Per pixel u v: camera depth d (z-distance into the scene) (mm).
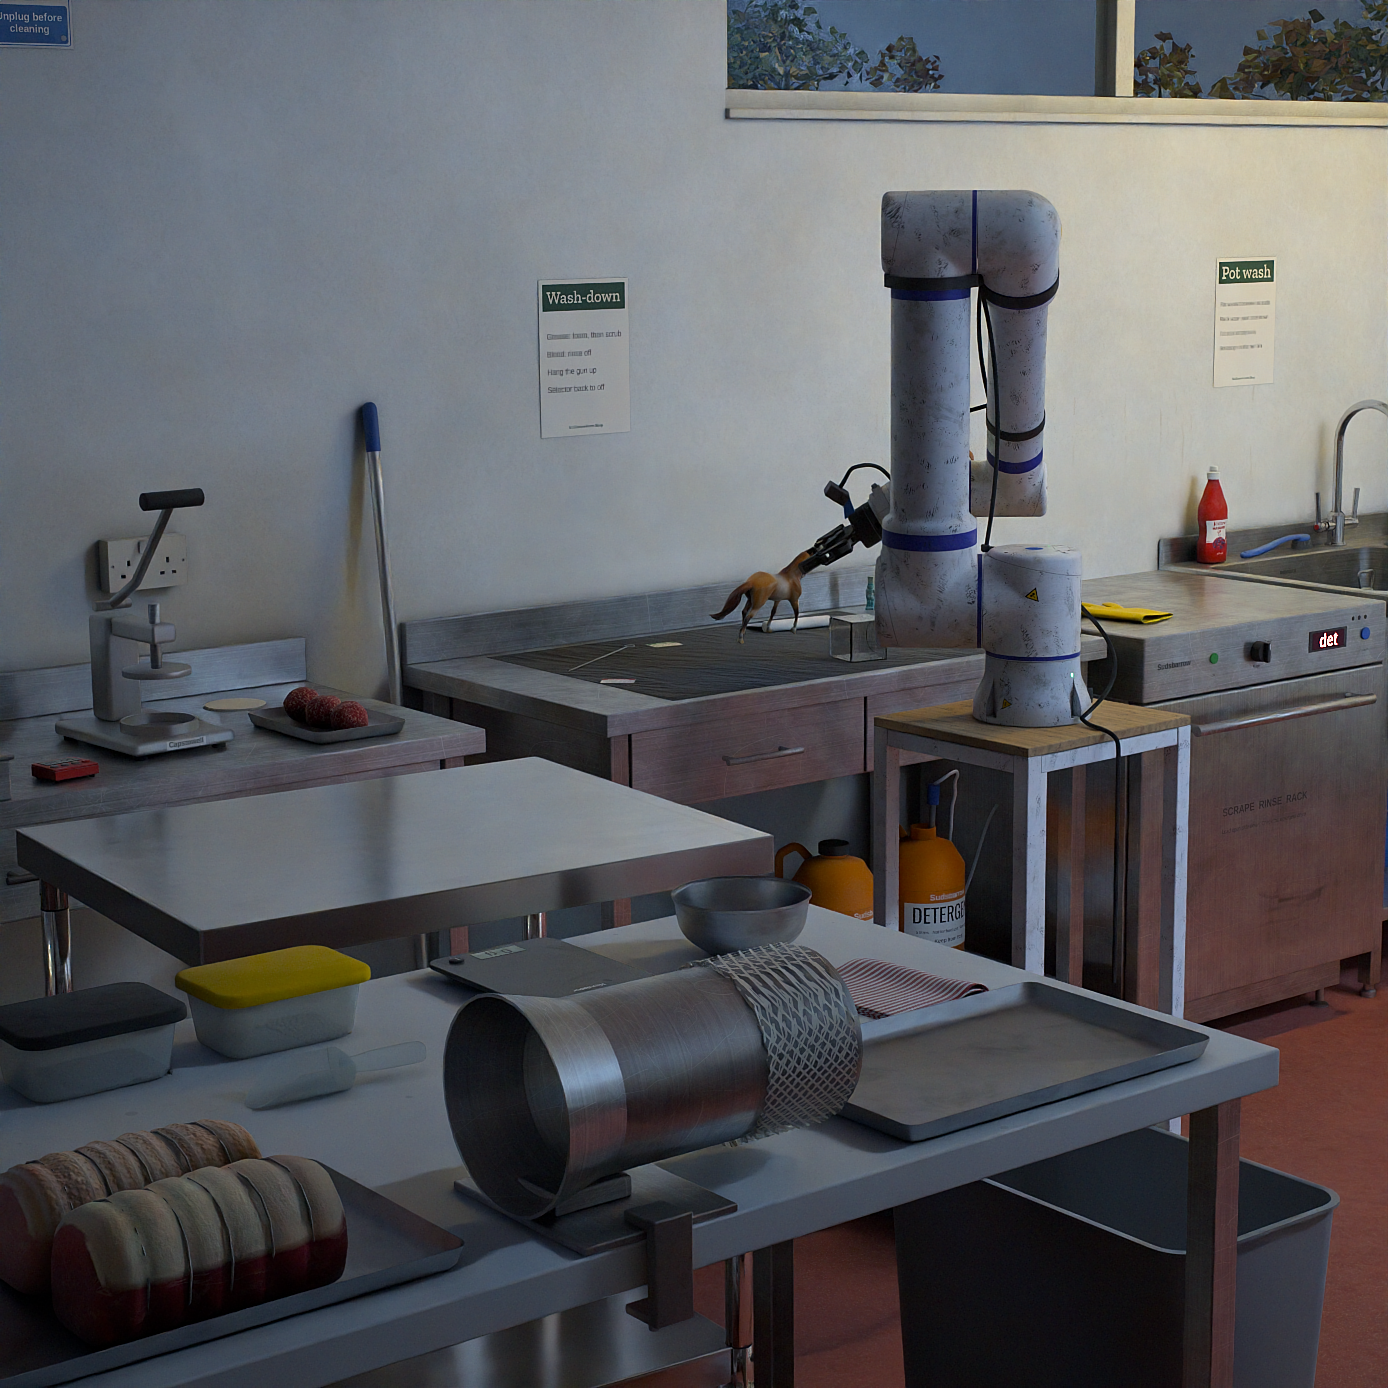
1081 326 5955
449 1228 2254
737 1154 2421
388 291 4856
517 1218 2245
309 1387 2037
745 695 4656
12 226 4403
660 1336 3716
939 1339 3246
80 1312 2016
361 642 4924
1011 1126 2486
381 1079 2636
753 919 2980
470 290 4963
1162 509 6201
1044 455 5941
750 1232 2294
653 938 3127
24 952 4597
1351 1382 3999
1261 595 5722
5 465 4453
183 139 4568
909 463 4382
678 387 5290
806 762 4802
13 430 4453
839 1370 4058
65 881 3477
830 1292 4347
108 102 4475
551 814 3678
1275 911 5551
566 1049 2189
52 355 4477
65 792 3930
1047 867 5480
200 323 4635
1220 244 6196
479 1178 2294
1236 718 5390
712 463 5369
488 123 4936
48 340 4469
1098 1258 2996
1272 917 5548
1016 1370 3141
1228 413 6295
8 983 4587
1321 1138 5029
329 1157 2423
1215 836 5401
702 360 5318
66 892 3478
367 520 4896
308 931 3186
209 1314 2047
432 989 2934
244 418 4713
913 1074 2631
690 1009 2291
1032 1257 3085
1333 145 6391
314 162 4727
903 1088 2591
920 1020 2772
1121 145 5953
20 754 4203
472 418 5005
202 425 4665
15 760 4158
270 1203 2075
